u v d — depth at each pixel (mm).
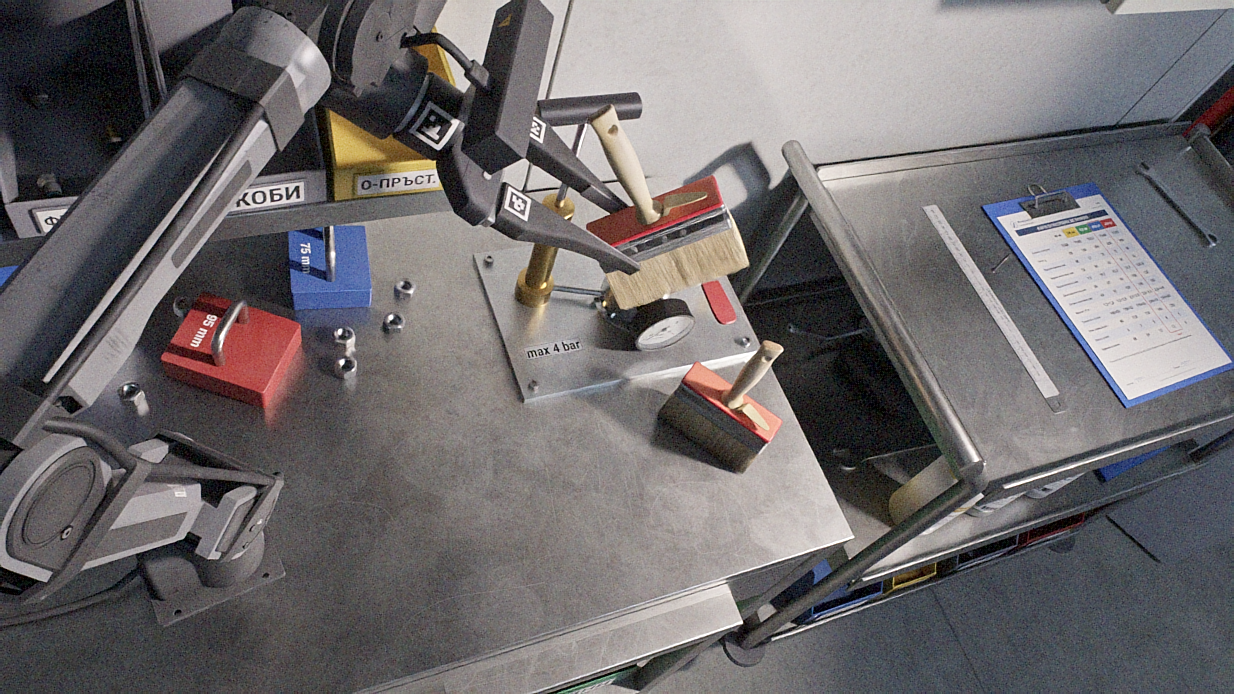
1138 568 2085
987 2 1068
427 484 833
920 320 1138
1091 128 1434
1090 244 1285
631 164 610
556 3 848
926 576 1672
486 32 849
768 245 1296
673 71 984
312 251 896
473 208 577
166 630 720
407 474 833
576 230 631
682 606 909
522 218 598
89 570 729
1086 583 2030
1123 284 1257
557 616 799
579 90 959
